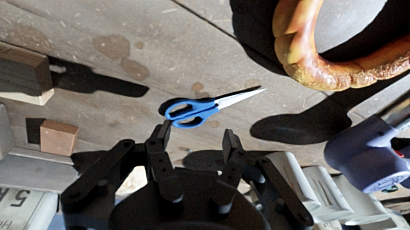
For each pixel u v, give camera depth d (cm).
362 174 23.6
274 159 33.3
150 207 9.0
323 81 18.1
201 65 19.8
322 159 38.0
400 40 17.5
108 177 10.7
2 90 17.7
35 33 16.3
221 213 9.0
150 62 19.1
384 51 18.1
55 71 19.2
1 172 26.1
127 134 27.9
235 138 17.7
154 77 20.5
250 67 20.3
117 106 23.4
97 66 19.1
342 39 18.5
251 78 21.4
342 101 25.3
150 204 9.2
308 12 13.3
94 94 21.8
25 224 25.1
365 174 23.4
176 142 30.3
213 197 9.2
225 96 23.3
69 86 20.7
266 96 23.8
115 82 20.7
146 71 19.9
